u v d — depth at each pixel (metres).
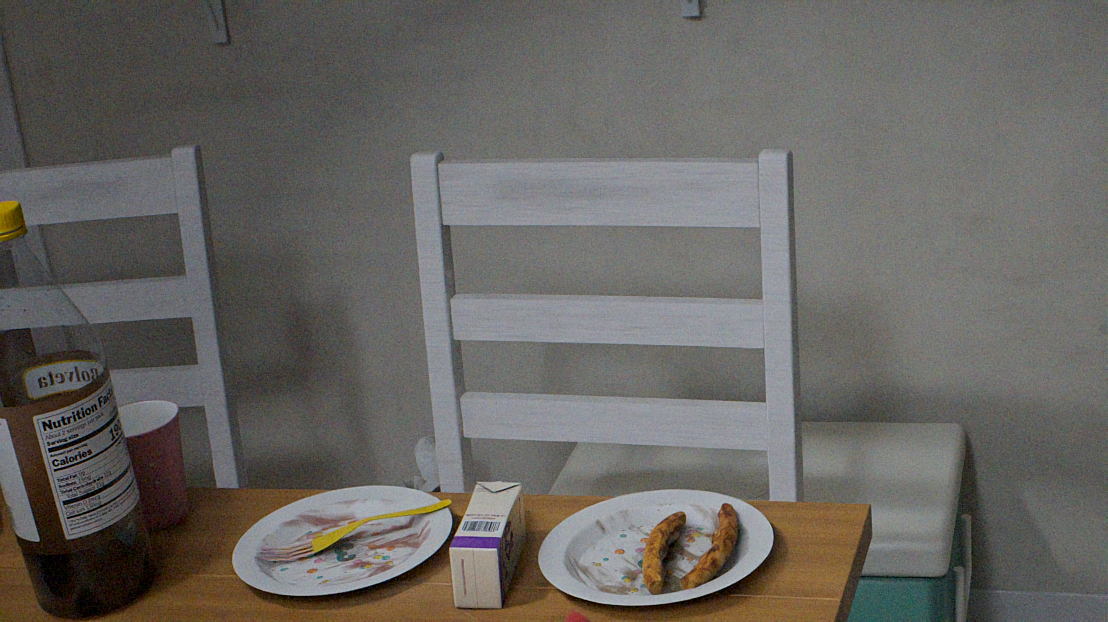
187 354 2.553
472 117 2.302
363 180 2.369
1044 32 2.148
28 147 2.397
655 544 1.317
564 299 1.789
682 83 2.243
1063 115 2.202
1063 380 2.399
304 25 2.256
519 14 2.217
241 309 2.501
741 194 1.705
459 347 1.847
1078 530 2.519
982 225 2.297
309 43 2.269
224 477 2.024
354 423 2.580
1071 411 2.422
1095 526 2.512
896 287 2.359
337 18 2.246
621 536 1.373
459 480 1.887
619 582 1.311
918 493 2.211
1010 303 2.350
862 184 2.288
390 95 2.297
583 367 2.483
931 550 2.106
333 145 2.346
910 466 2.276
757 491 2.230
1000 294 2.345
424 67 2.271
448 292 1.807
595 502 1.427
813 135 2.260
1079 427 2.433
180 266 2.475
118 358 2.572
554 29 2.223
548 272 2.411
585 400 1.835
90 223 2.454
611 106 2.271
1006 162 2.246
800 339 2.418
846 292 2.372
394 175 2.360
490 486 1.338
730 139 2.277
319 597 1.311
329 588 1.296
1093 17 2.129
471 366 2.505
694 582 1.278
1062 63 2.166
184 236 1.906
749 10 2.180
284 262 2.452
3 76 2.328
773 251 1.719
